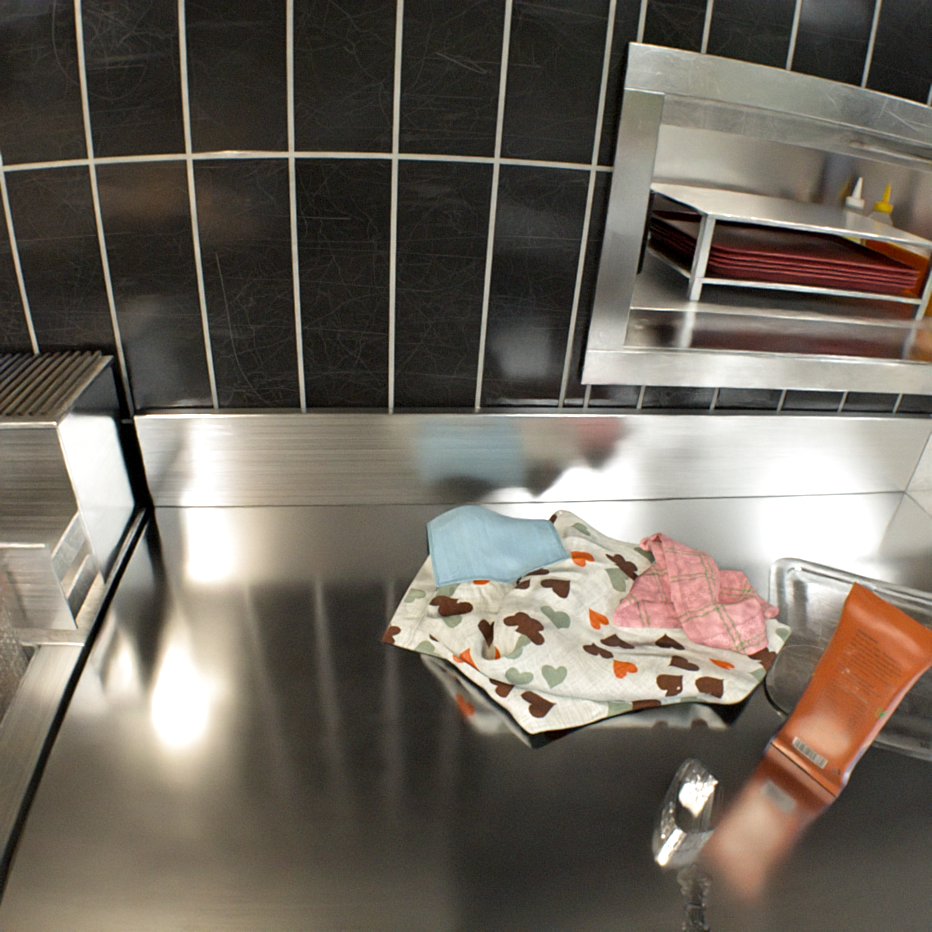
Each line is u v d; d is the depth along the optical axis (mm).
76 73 532
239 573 686
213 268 655
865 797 476
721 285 1053
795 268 934
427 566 714
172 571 679
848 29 580
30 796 444
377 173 625
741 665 600
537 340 742
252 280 667
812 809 469
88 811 433
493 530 733
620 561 708
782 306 977
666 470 835
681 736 536
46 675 539
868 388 816
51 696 520
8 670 534
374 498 806
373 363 735
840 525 828
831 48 591
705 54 580
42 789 442
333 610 649
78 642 578
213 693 546
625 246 681
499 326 728
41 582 542
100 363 650
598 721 548
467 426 767
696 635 624
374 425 752
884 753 514
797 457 851
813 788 487
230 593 658
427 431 764
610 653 581
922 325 983
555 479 822
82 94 544
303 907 394
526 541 730
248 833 437
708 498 869
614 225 667
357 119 595
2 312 644
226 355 708
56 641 576
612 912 401
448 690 571
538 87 596
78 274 637
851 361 791
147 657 573
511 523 760
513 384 769
